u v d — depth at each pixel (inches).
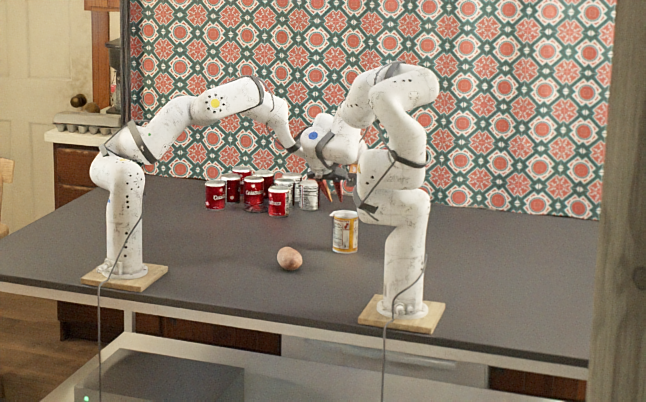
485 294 119.75
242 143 162.64
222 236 139.35
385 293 112.66
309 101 157.28
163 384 139.86
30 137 214.66
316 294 119.81
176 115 123.56
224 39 160.72
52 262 129.94
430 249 134.35
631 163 61.29
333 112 157.04
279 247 135.15
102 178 122.50
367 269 127.48
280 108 126.53
